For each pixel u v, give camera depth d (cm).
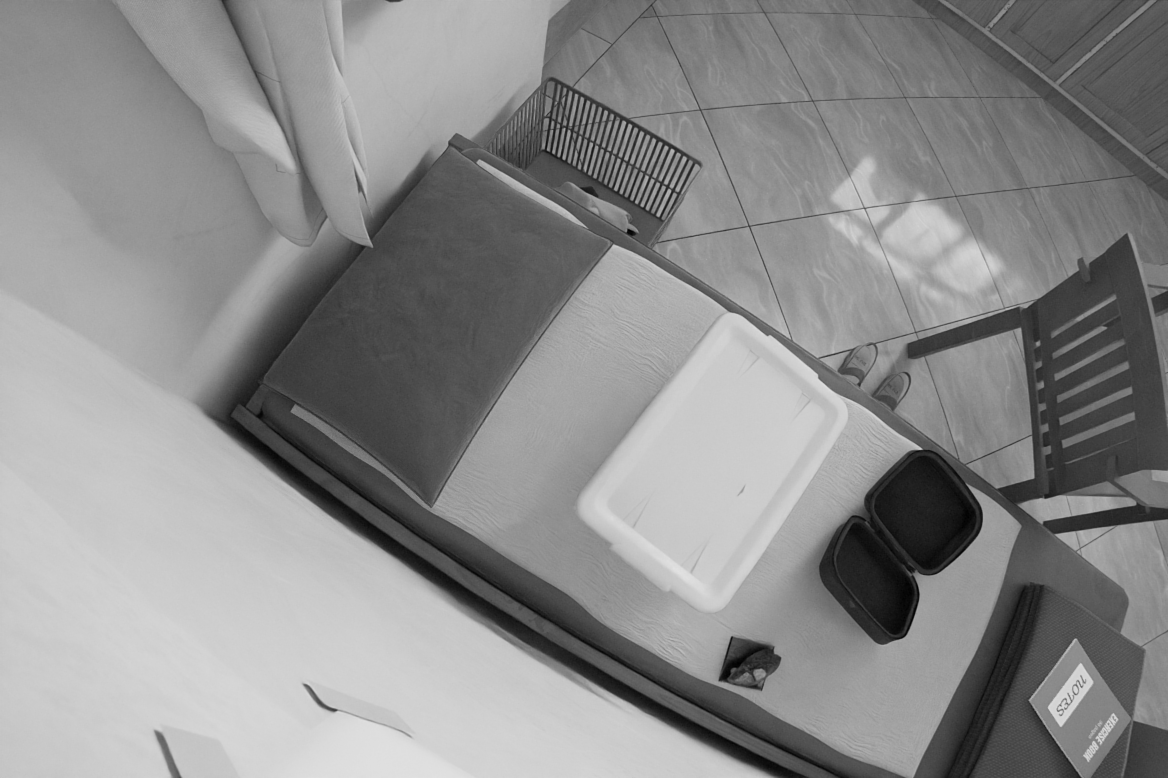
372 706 26.1
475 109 133.9
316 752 18.1
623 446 89.0
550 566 100.1
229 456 74.4
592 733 54.1
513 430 104.5
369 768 19.6
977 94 210.6
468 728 33.2
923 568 105.8
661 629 99.9
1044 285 191.8
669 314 113.2
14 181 46.1
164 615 19.9
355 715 23.8
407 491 99.8
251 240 88.9
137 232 64.6
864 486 110.6
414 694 33.3
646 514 88.0
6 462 20.5
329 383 93.6
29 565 15.5
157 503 32.2
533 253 101.4
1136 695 100.3
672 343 111.9
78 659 13.4
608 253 114.4
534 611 105.6
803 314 173.5
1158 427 89.7
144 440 44.3
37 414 28.3
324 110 64.5
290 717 19.8
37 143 46.2
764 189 181.9
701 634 100.5
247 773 14.3
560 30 173.9
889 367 173.6
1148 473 130.3
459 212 101.9
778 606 103.3
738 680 95.2
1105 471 104.2
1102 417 105.1
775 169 184.4
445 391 94.9
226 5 48.5
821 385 95.5
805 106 193.0
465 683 44.4
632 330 111.5
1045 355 126.9
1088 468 109.9
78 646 13.9
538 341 103.8
